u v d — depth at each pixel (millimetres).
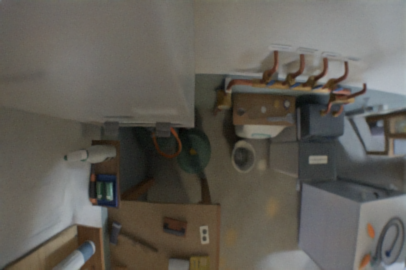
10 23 65
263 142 1876
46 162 540
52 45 92
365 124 1877
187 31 265
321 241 1412
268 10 452
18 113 421
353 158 1865
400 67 603
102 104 266
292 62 745
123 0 66
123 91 199
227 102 1127
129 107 292
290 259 1836
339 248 1173
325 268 1307
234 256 1841
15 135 411
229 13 479
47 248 495
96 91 195
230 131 1880
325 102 1375
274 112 1263
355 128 1876
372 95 1050
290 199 1857
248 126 1439
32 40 83
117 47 104
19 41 81
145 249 954
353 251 1024
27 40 82
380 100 1140
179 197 1863
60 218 599
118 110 320
